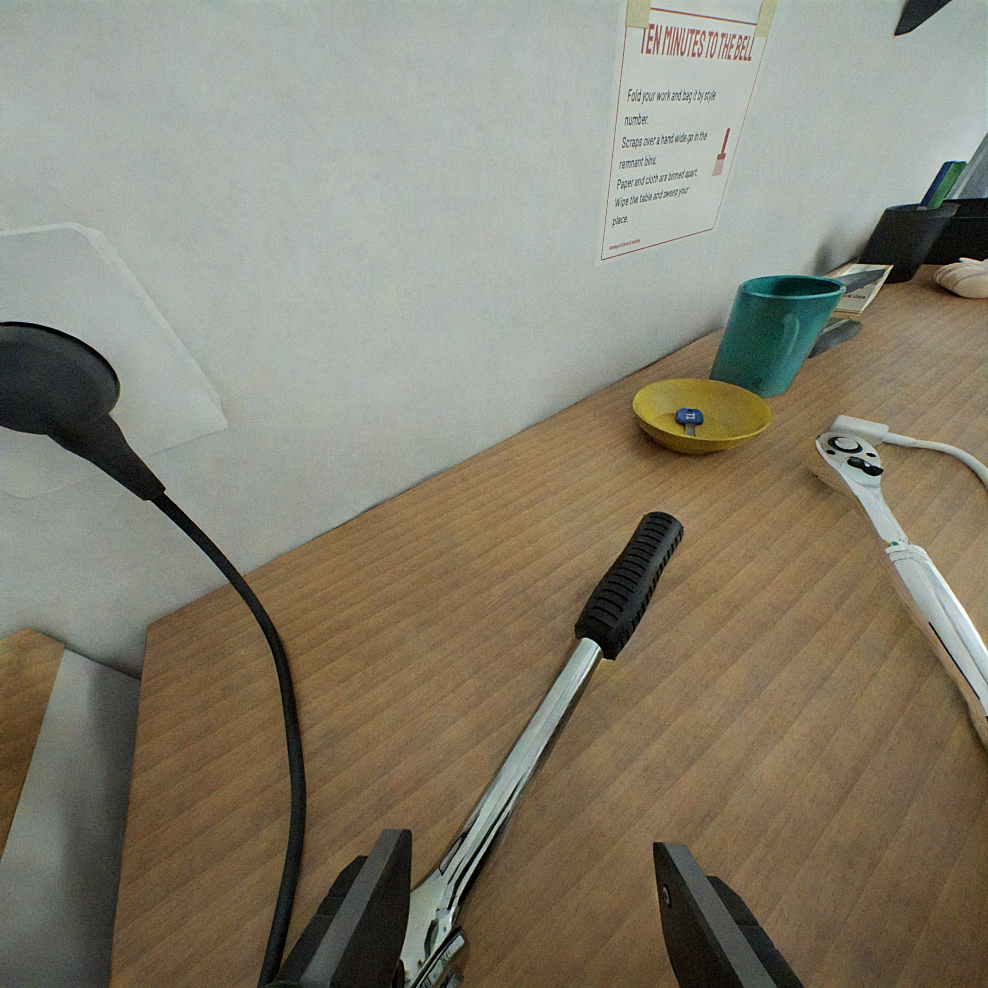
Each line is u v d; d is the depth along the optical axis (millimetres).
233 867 138
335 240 191
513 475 301
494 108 204
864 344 407
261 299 186
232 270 173
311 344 210
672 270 379
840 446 236
